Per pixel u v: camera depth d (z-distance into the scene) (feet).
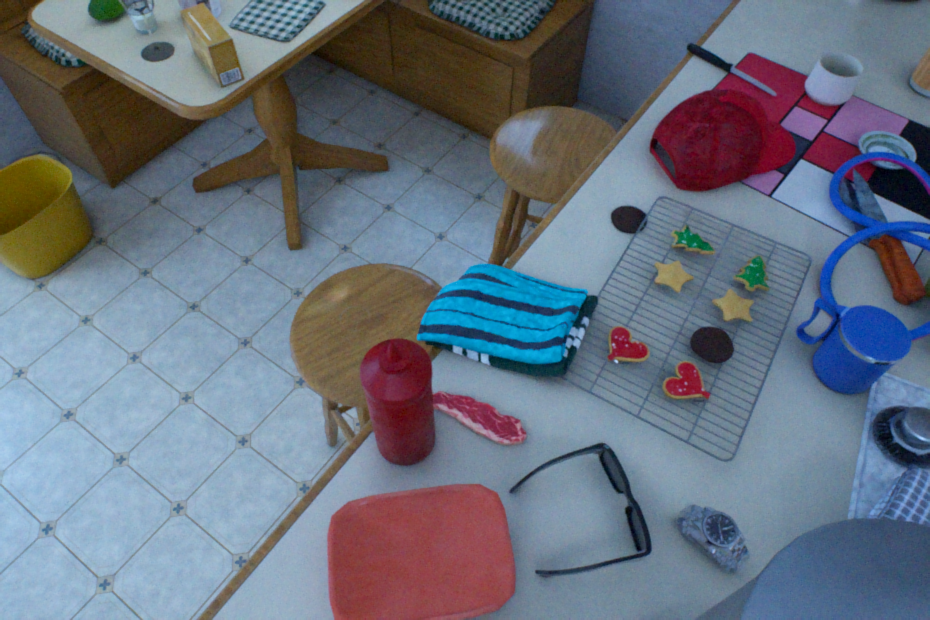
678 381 3.029
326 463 6.015
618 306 3.368
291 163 7.514
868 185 3.767
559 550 2.679
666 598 2.579
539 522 2.742
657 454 2.916
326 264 7.323
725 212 3.744
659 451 2.925
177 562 5.513
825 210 3.756
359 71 9.131
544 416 3.015
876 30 4.773
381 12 7.957
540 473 2.862
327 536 2.463
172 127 8.146
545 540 2.701
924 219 3.724
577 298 3.222
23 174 7.189
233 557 5.540
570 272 3.489
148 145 7.984
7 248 6.654
